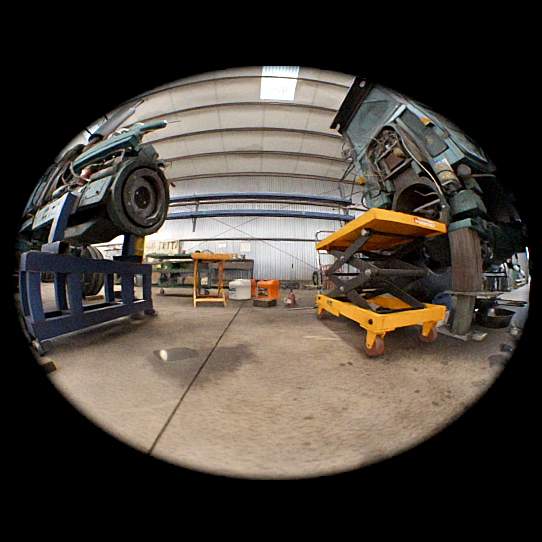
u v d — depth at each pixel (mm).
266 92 1898
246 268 4743
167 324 1117
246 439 203
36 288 270
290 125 3232
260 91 1829
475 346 416
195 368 553
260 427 254
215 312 1674
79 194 473
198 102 1980
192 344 805
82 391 180
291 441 197
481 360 284
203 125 2984
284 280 5469
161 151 3732
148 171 718
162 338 828
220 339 924
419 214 1111
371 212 620
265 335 1030
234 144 4020
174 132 3017
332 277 1307
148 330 923
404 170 888
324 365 611
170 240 5238
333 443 173
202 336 948
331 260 5698
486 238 677
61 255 428
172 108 1965
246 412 318
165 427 196
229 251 5493
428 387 297
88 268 630
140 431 142
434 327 645
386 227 842
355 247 908
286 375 544
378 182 1178
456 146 327
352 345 805
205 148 4044
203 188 5476
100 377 302
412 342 710
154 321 1149
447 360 416
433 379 330
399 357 576
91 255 1568
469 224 541
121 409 197
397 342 753
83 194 487
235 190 5563
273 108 2534
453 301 1669
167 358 598
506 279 1622
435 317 621
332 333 1037
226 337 964
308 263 5640
